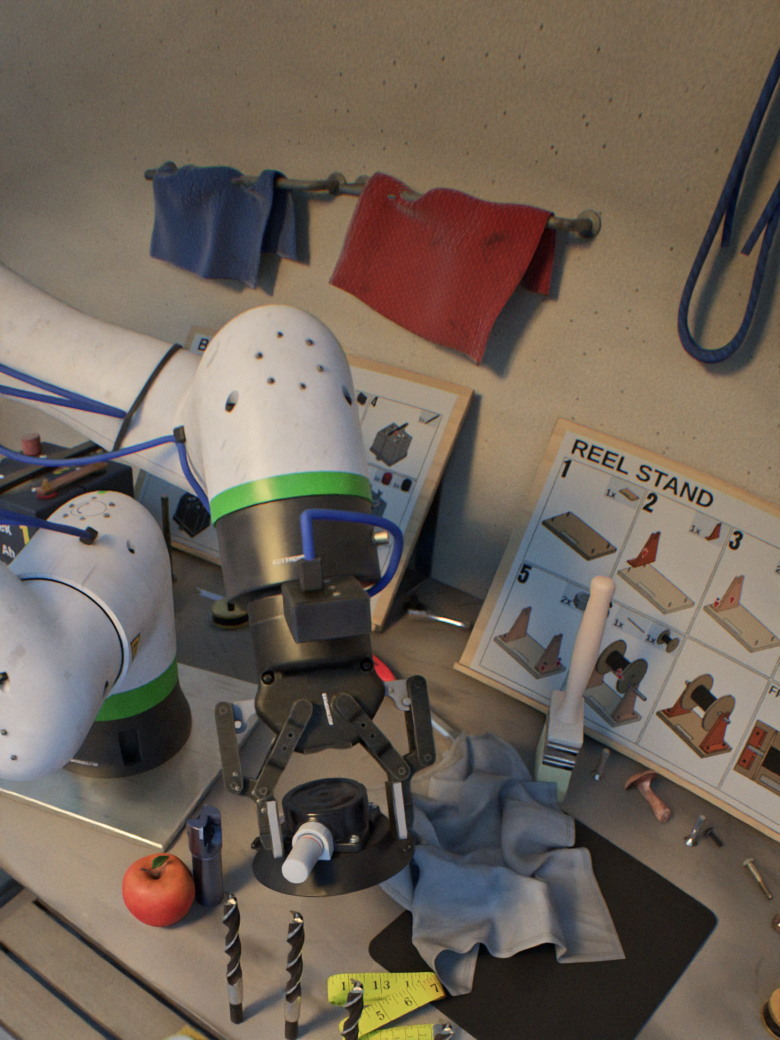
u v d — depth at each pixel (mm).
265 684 543
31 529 928
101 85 885
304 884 568
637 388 779
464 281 752
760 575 771
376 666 942
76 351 549
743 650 800
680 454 799
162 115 864
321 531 485
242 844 808
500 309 754
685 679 841
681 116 592
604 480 833
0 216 1125
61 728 606
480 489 995
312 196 835
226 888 775
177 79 825
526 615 918
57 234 1089
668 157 613
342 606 440
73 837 810
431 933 740
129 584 671
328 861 566
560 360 811
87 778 844
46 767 623
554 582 892
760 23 544
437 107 693
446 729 875
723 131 582
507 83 648
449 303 779
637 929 751
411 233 764
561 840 787
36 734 595
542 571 896
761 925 762
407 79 692
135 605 676
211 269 914
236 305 1012
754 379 691
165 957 728
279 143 809
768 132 568
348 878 563
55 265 1135
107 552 663
